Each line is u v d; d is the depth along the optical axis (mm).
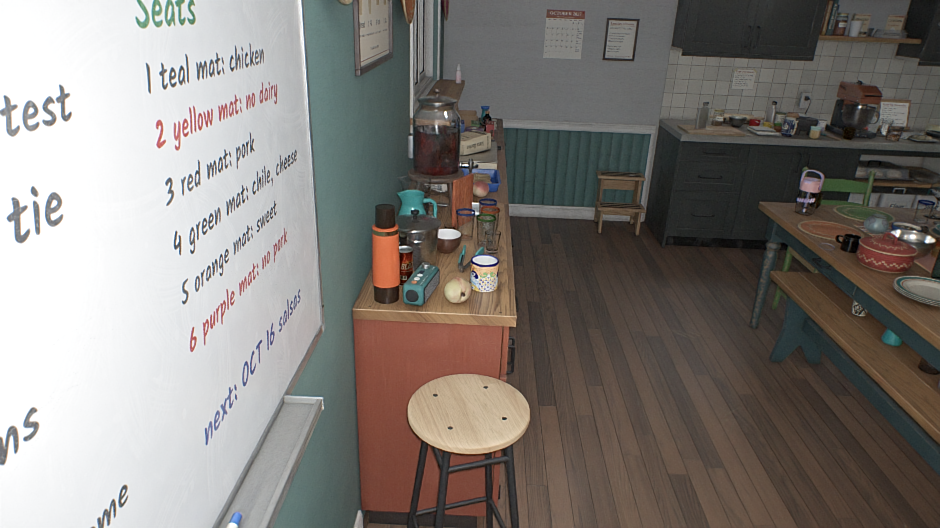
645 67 4985
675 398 3018
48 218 533
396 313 1861
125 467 669
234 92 909
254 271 1022
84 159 577
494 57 4990
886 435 2813
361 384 1975
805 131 4839
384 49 2225
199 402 841
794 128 4520
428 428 1576
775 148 4571
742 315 3869
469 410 1659
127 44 637
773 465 2599
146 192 685
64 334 561
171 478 773
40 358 531
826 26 4635
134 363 677
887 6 4757
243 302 981
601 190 5183
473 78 5059
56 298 548
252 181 995
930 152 4548
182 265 775
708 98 5054
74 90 559
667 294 4111
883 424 2889
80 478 593
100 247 607
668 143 4860
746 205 4754
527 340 3482
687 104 5078
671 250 4860
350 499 1995
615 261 4607
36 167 516
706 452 2659
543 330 3595
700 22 4544
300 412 1169
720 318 3820
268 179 1068
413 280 1891
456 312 1863
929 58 4586
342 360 1781
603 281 4265
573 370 3215
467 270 2156
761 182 4681
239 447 992
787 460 2631
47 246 533
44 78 521
